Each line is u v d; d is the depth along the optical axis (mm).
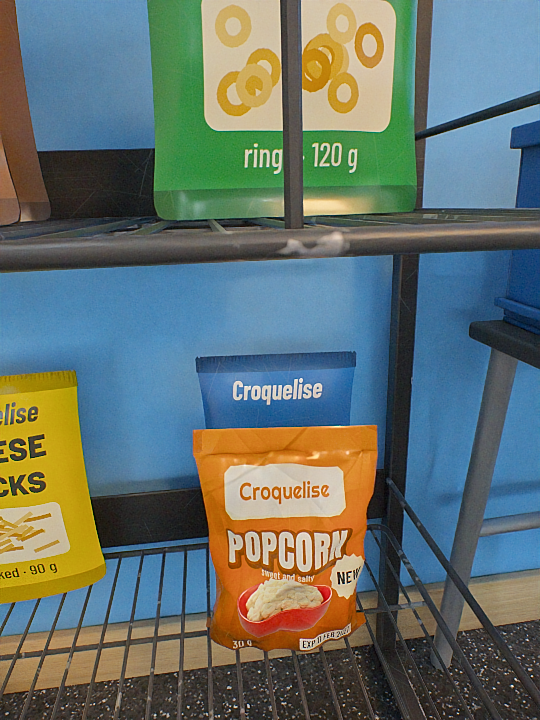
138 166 379
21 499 372
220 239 95
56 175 373
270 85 191
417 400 512
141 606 542
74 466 388
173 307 450
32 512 377
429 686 532
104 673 545
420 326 488
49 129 395
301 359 398
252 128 197
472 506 456
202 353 467
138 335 454
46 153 368
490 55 423
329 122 201
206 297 452
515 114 440
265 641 344
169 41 186
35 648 523
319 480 321
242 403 396
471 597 324
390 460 474
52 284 430
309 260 454
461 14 410
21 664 527
